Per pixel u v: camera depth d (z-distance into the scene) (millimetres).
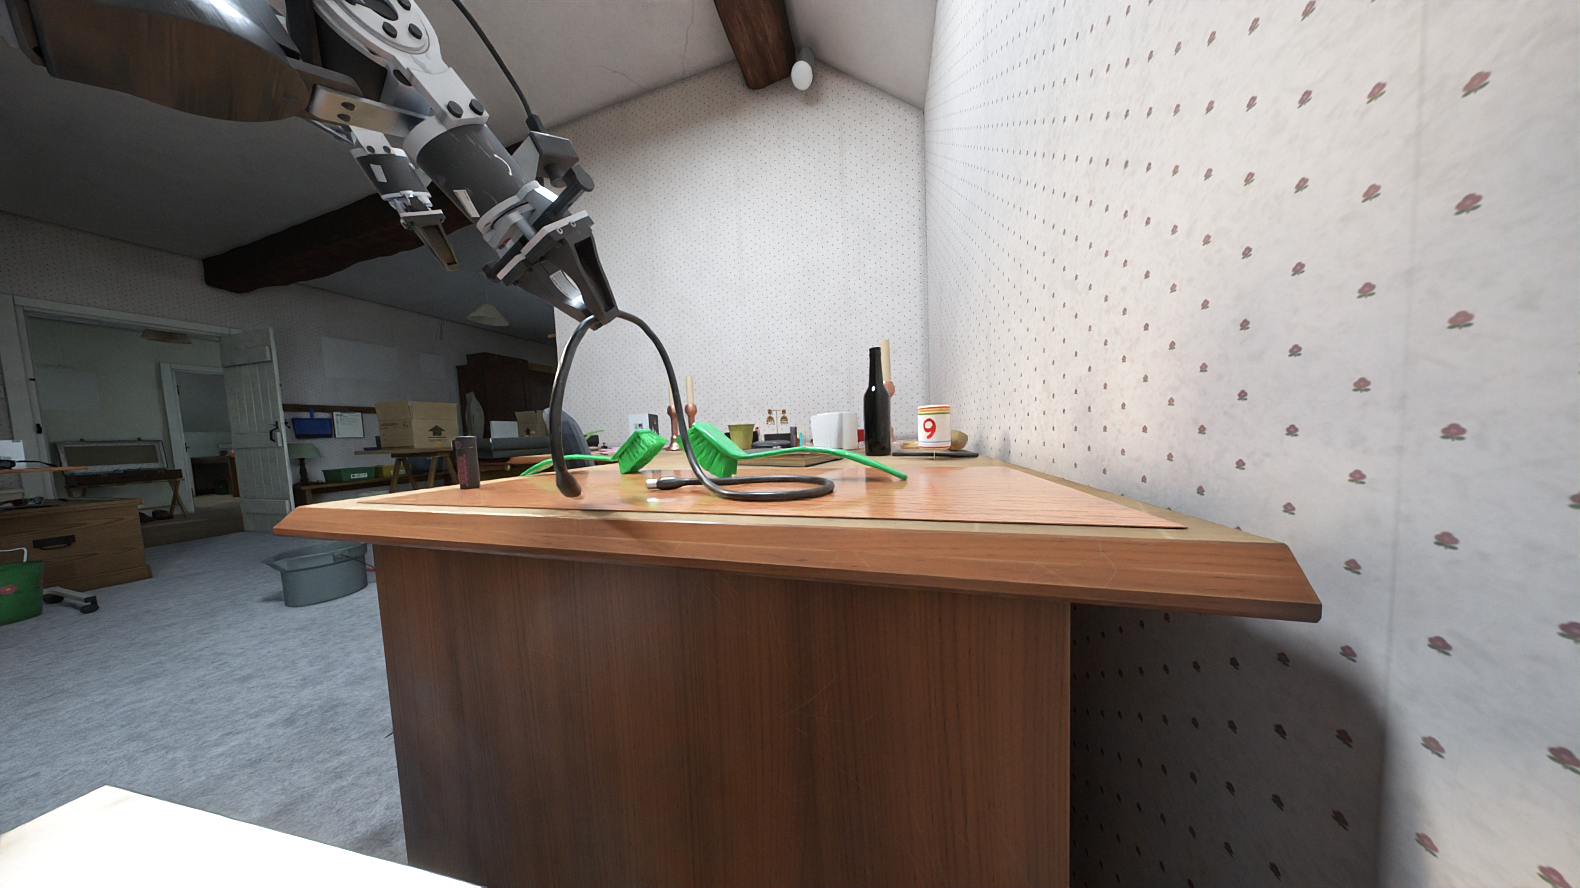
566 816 335
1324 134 148
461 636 360
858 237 1524
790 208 1599
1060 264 369
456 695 369
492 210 244
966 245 771
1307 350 156
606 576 301
